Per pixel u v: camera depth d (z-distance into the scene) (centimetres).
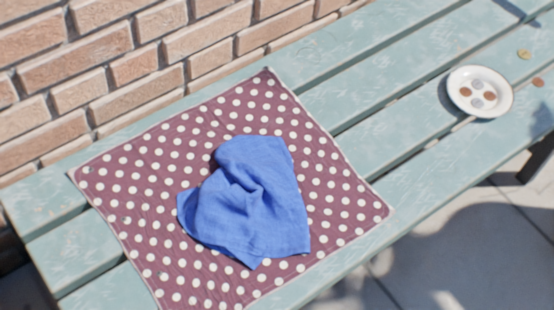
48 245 94.0
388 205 101.6
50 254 93.3
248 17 123.8
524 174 156.2
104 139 104.7
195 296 91.3
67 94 108.3
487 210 153.9
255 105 110.7
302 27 140.0
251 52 134.8
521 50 122.2
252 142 105.1
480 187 157.3
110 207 98.0
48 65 100.8
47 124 112.0
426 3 127.6
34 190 98.8
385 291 140.8
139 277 92.3
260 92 112.2
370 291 140.5
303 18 135.9
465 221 151.8
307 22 138.0
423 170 105.9
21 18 92.5
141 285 91.7
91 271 92.8
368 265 143.9
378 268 143.7
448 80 114.9
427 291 141.5
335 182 103.4
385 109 112.3
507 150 109.4
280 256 95.4
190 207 97.4
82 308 89.3
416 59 119.3
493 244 149.0
